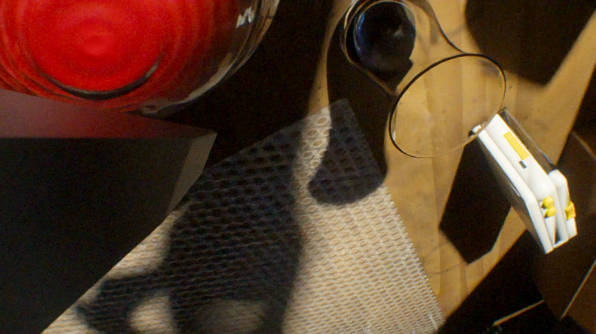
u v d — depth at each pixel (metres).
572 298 0.498
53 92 0.124
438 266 0.525
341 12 0.272
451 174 0.410
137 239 0.079
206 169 0.328
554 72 0.356
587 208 0.425
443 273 0.542
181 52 0.127
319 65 0.294
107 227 0.066
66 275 0.062
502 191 0.434
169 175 0.077
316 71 0.296
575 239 0.461
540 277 0.564
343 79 0.306
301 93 0.305
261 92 0.296
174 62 0.128
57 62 0.114
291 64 0.288
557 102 0.383
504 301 0.673
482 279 0.589
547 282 0.549
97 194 0.058
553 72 0.356
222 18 0.128
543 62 0.345
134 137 0.060
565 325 0.089
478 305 0.650
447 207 0.445
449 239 0.489
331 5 0.267
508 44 0.323
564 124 0.408
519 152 0.336
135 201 0.070
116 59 0.117
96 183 0.057
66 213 0.054
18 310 0.054
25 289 0.054
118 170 0.060
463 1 0.288
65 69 0.116
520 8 0.303
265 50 0.276
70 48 0.111
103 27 0.110
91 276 0.069
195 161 0.087
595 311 0.402
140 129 0.065
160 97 0.139
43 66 0.114
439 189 0.420
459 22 0.298
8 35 0.109
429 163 0.390
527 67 0.344
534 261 0.569
